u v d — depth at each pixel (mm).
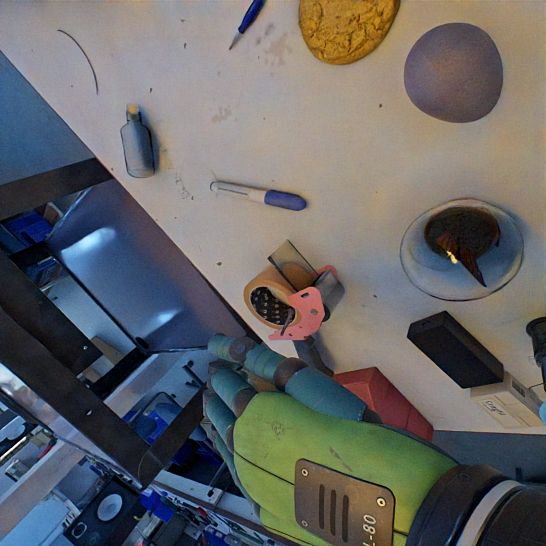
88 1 370
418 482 112
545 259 306
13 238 1801
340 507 120
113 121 466
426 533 95
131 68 397
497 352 393
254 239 475
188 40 342
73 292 3116
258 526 1617
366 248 394
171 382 3325
